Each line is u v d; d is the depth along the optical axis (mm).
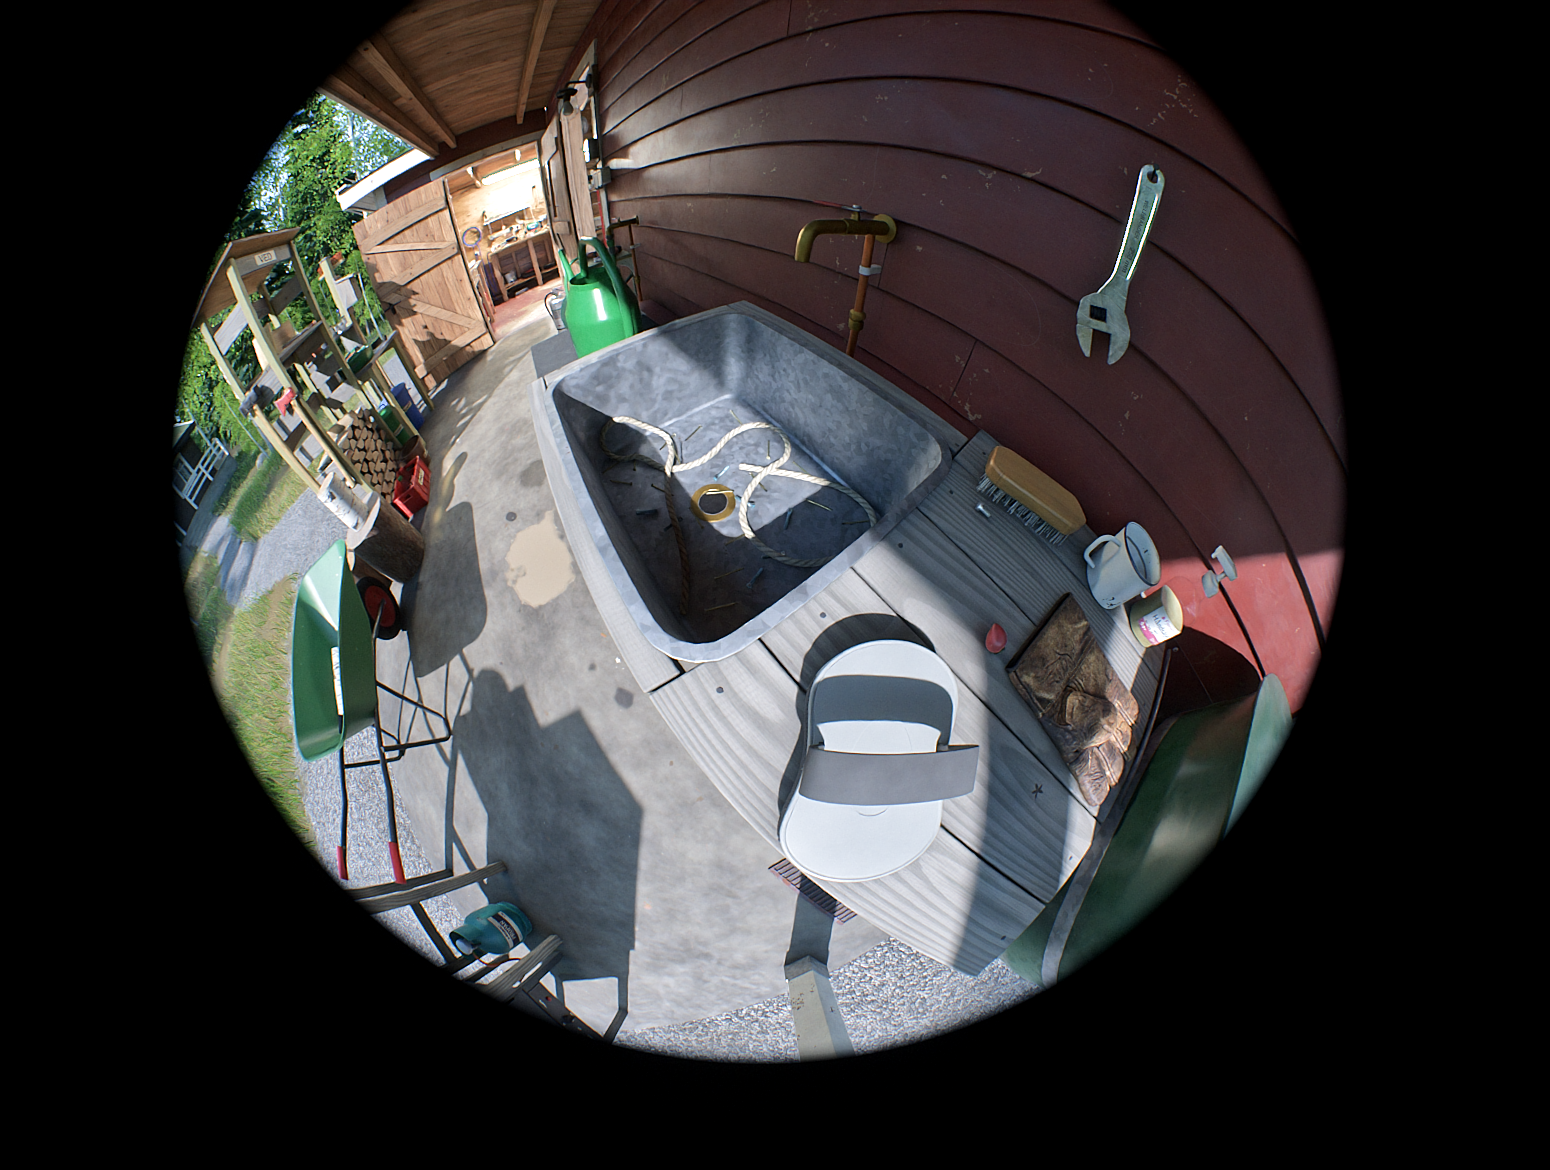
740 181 540
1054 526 282
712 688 226
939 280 377
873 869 102
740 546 524
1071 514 272
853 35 158
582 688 901
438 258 1557
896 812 134
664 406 671
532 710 809
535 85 748
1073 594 254
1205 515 137
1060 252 210
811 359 532
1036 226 217
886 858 107
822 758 139
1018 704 193
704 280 886
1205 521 137
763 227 585
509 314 3203
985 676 217
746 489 573
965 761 121
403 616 898
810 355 530
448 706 710
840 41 177
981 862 94
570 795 625
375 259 993
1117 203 111
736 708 216
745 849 568
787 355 576
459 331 2182
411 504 1249
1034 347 309
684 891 429
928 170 277
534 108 1142
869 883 105
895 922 68
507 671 884
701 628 438
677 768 758
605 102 664
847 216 431
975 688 212
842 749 172
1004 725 187
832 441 583
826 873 104
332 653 368
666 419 695
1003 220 246
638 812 631
